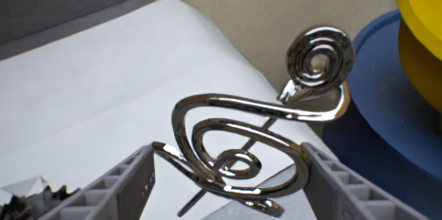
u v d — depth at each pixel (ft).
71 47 1.245
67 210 0.303
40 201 0.817
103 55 1.203
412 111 1.530
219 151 0.904
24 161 0.938
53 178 0.898
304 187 0.473
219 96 0.395
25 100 1.091
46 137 0.983
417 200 1.453
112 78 1.124
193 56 1.142
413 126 1.479
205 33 1.261
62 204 0.312
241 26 2.039
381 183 1.571
